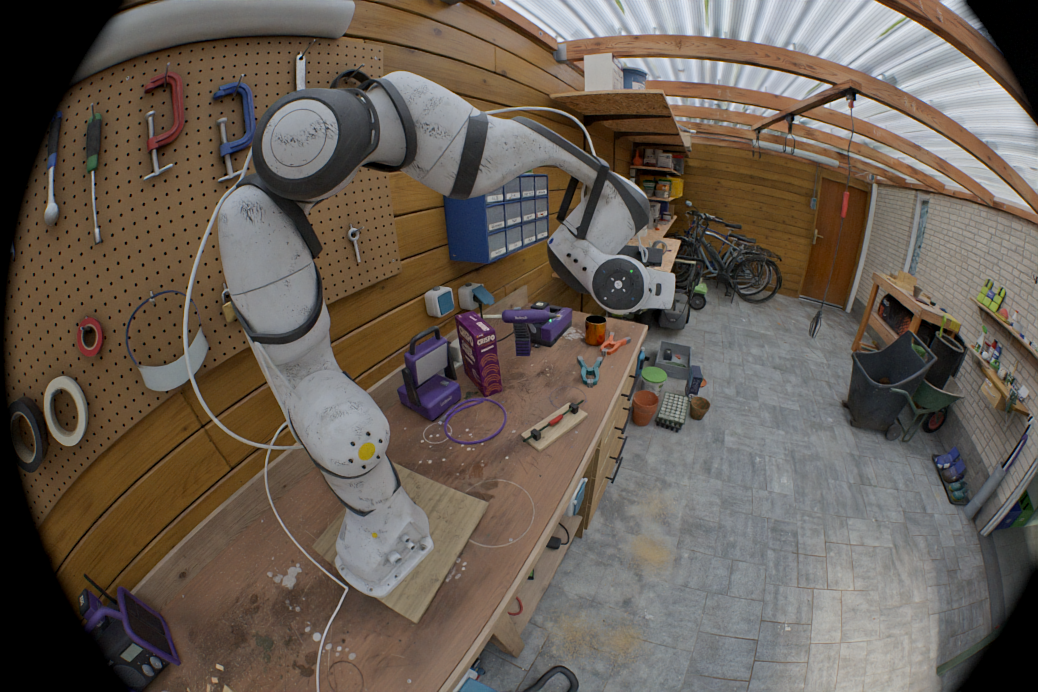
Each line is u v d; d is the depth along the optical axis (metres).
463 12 0.688
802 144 2.550
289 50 0.329
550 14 0.927
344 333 0.723
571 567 1.233
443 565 0.481
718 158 3.899
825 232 3.557
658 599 1.053
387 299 0.833
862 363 1.836
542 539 0.547
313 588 0.393
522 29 0.950
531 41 1.065
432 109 0.253
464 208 0.911
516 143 0.313
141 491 0.228
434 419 0.842
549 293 1.834
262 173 0.169
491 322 1.314
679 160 3.756
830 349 2.794
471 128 0.279
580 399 0.921
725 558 1.168
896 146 1.048
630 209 0.414
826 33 0.499
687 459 1.756
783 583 0.965
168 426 0.314
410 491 0.625
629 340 1.197
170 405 0.321
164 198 0.238
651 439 1.927
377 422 0.330
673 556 1.231
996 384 0.576
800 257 3.919
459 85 0.820
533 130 0.318
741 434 1.885
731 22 0.768
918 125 0.698
